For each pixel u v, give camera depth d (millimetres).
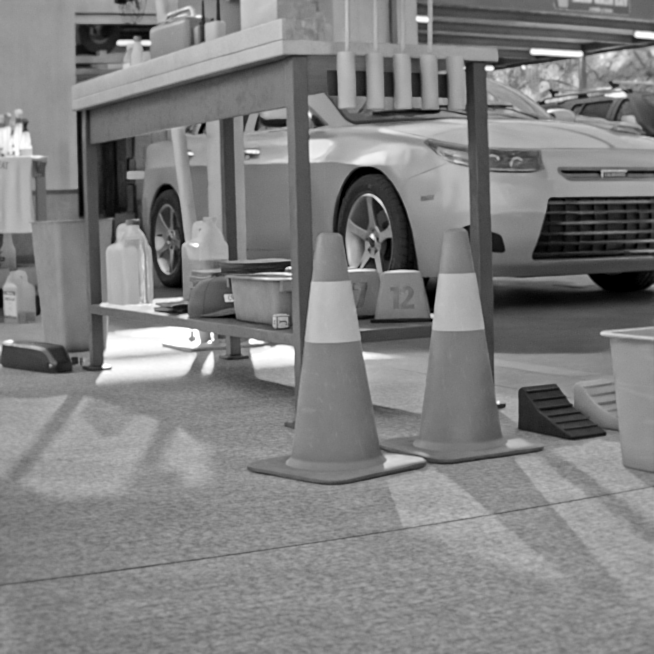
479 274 3458
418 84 3322
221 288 3854
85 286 5240
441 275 2871
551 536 2112
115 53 26076
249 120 8605
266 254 8368
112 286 4527
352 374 2681
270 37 3204
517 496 2420
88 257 4580
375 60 3217
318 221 7687
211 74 3556
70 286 5212
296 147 3198
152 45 3944
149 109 4046
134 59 4119
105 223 5248
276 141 8119
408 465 2694
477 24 22888
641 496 2371
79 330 5250
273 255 8286
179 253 9469
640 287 7862
